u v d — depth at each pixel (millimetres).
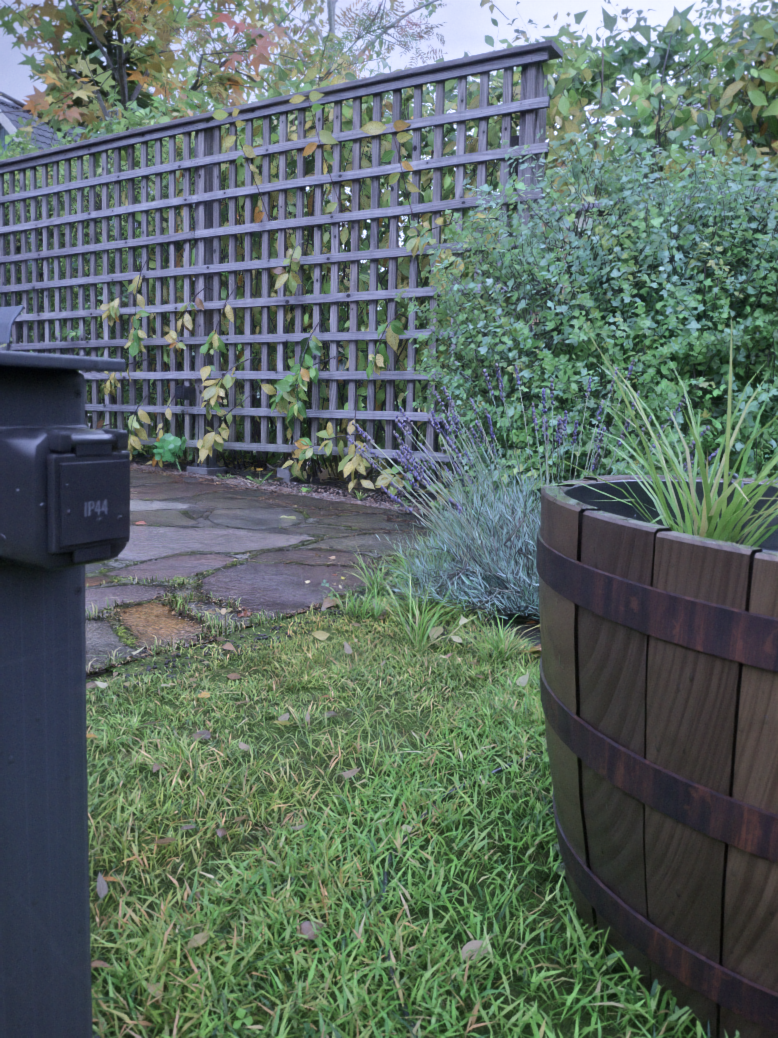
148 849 913
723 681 601
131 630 1758
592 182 2523
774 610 569
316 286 4383
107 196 5121
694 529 908
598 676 718
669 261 2519
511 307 2774
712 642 600
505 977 737
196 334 4875
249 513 3463
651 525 655
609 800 727
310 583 2271
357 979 721
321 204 4324
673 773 649
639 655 664
